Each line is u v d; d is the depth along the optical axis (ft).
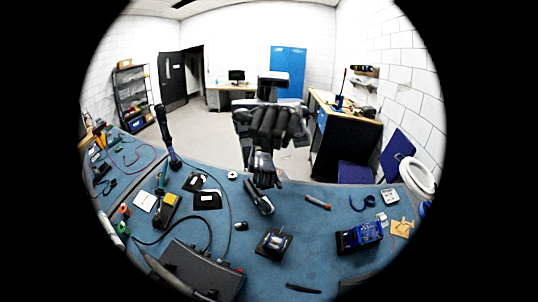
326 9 6.913
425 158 1.244
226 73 11.924
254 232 1.149
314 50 9.210
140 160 1.905
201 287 0.336
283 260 0.842
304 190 1.694
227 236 1.075
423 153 1.349
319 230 1.121
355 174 3.275
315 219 1.265
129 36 4.667
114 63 4.404
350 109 4.312
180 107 13.623
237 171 2.025
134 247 0.518
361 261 0.590
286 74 2.358
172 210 1.178
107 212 0.649
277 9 8.004
